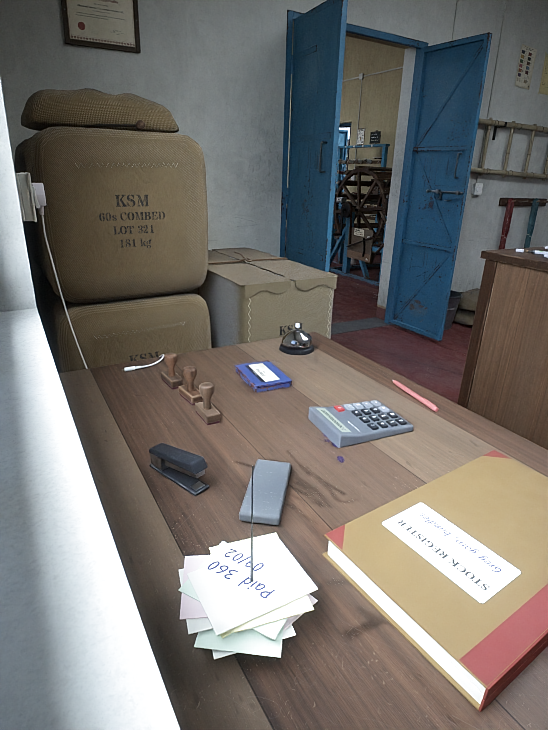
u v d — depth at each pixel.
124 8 2.207
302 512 0.576
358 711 0.359
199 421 0.780
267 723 0.349
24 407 0.413
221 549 0.463
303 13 2.645
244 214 2.911
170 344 1.891
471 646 0.380
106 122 1.718
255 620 0.389
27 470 0.327
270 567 0.440
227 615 0.390
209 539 0.529
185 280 1.851
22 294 0.692
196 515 0.566
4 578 0.239
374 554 0.474
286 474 0.624
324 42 2.392
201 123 2.589
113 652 0.204
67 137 1.471
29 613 0.220
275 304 2.054
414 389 0.922
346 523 0.560
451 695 0.371
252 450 0.703
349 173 5.370
